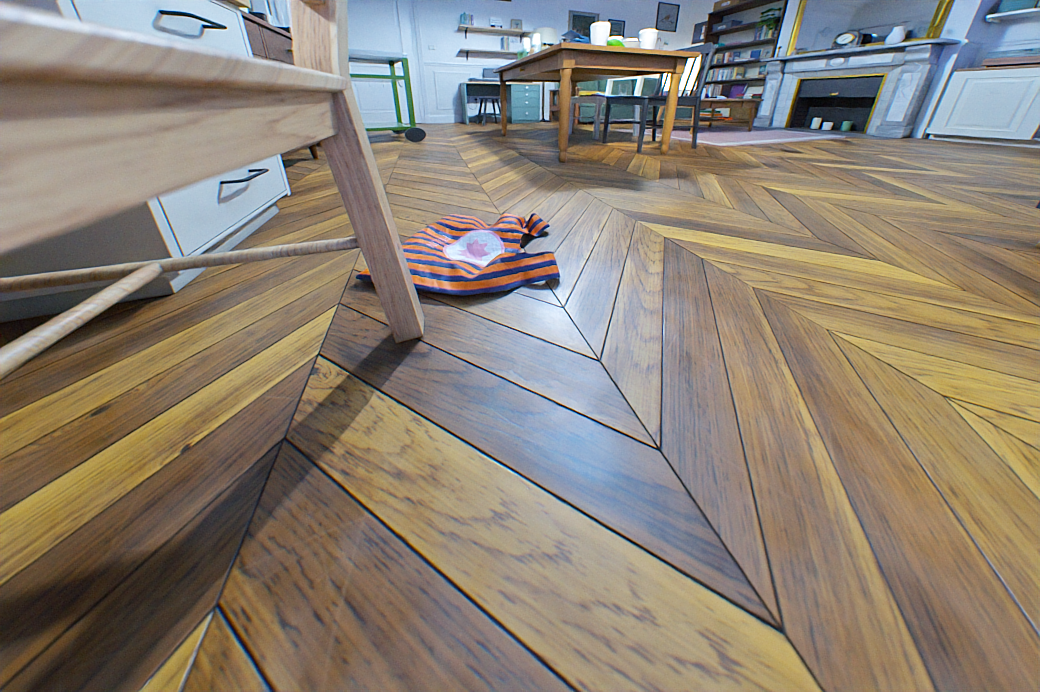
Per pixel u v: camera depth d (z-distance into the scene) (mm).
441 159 1533
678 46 4837
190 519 221
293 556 203
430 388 321
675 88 1569
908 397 313
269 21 2290
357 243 333
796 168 1353
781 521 220
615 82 4234
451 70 3734
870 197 953
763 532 215
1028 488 240
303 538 211
